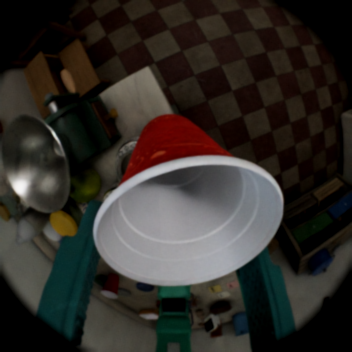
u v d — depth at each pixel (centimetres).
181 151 6.5
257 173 5.7
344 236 95.8
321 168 139.7
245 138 130.2
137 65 108.1
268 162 138.3
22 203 42.8
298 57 97.2
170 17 91.2
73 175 41.0
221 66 107.8
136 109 41.6
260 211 8.1
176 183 15.2
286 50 96.3
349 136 107.2
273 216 7.2
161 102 40.9
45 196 25.3
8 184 51.7
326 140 126.9
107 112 40.8
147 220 11.2
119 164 36.4
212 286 74.6
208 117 124.3
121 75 110.8
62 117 28.4
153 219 11.7
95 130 36.3
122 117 42.4
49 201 24.8
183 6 86.4
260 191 7.5
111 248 7.4
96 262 7.2
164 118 12.8
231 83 112.8
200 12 88.5
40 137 25.2
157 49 103.0
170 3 85.1
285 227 132.1
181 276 9.3
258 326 5.6
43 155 27.5
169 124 10.6
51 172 27.8
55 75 96.3
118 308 81.9
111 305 78.9
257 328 5.5
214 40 99.0
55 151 30.1
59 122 28.2
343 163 130.9
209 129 128.1
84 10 82.1
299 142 129.7
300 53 95.2
